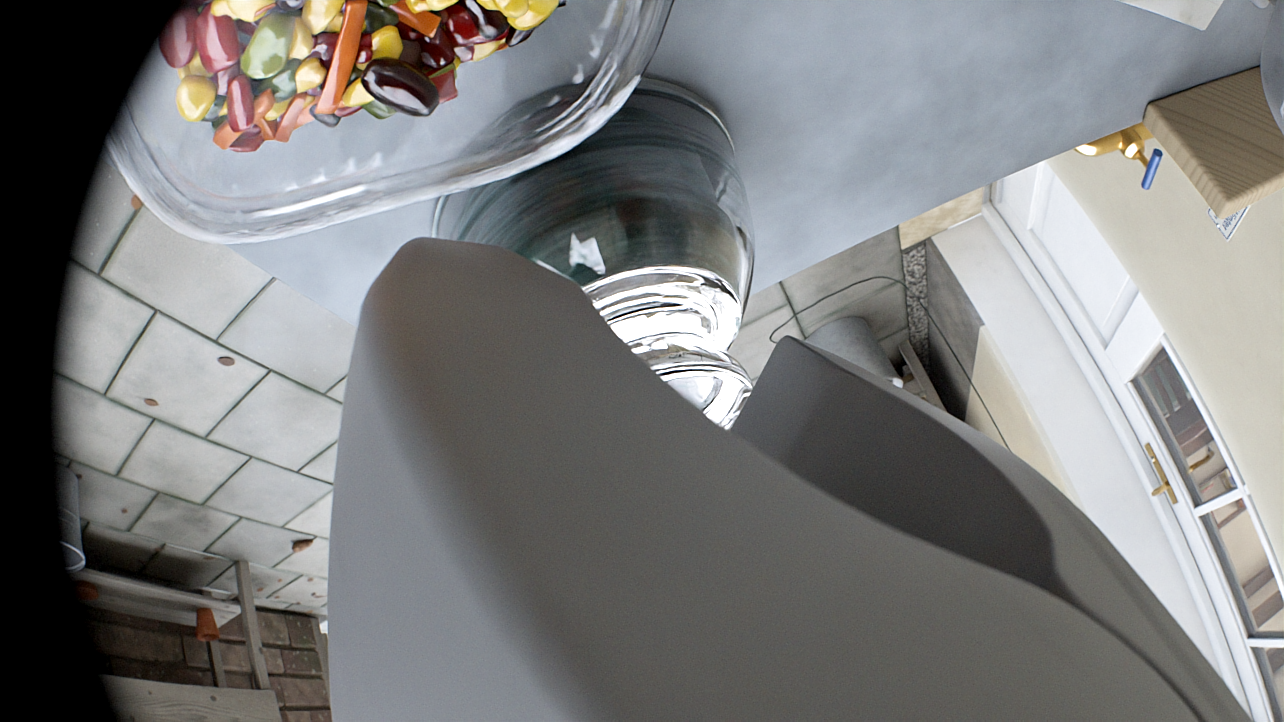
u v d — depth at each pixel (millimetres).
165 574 1708
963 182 283
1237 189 242
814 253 291
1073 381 1812
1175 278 766
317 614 2793
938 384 3104
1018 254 1898
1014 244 1910
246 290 1025
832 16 173
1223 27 220
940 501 86
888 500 93
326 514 1972
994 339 1905
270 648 2331
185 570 1770
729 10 159
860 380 99
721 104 192
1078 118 264
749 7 161
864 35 184
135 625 1542
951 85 219
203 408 1207
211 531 1666
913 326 2634
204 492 1476
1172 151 267
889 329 2564
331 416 1540
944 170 269
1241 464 766
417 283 53
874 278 2141
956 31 194
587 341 55
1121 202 815
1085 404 1785
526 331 51
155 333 927
